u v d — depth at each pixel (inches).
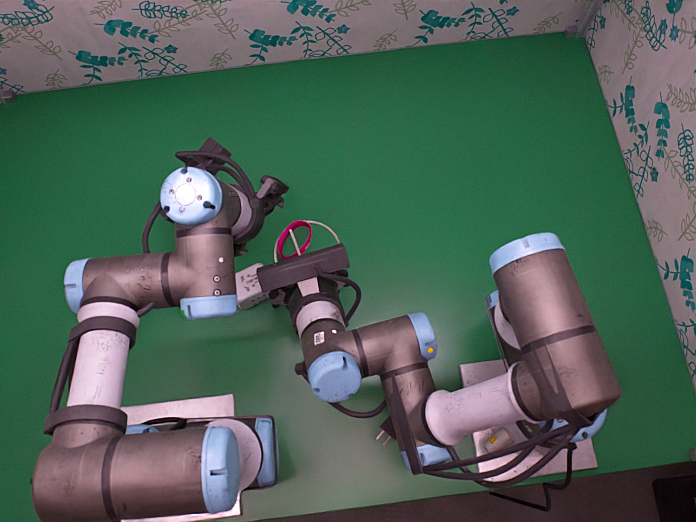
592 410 20.27
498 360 37.08
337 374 26.49
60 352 38.23
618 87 41.62
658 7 35.57
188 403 36.52
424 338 27.58
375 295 39.15
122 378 22.72
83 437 20.19
